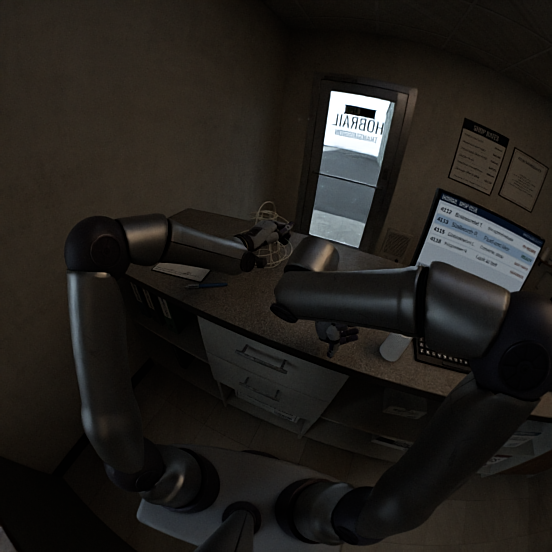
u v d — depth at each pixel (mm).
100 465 790
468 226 568
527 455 515
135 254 256
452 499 724
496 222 516
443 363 533
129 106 671
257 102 1536
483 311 123
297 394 748
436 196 583
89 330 210
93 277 209
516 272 537
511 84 855
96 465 781
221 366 858
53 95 365
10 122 277
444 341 146
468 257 607
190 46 743
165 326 1091
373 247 2456
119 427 225
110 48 435
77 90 434
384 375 521
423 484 143
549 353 76
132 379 1216
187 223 1130
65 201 597
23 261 492
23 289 509
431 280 158
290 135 2107
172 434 1063
